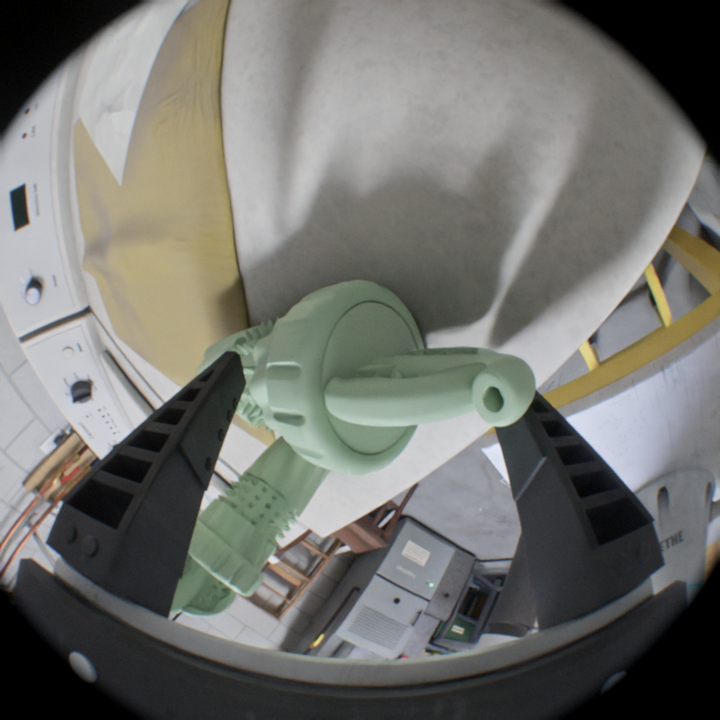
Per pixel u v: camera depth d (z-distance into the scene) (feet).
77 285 1.204
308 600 6.640
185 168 0.410
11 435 1.489
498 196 0.243
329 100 0.257
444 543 6.491
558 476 0.167
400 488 0.602
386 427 0.317
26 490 1.780
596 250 0.214
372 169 0.290
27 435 1.733
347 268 0.382
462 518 5.843
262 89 0.275
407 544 6.263
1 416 1.322
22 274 0.842
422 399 0.201
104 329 1.384
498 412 0.183
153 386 1.229
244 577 0.415
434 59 0.181
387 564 5.844
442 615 5.259
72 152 0.640
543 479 0.185
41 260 0.907
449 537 6.581
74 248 1.055
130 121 0.400
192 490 0.211
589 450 0.181
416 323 0.375
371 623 4.832
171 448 0.189
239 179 0.380
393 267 0.349
